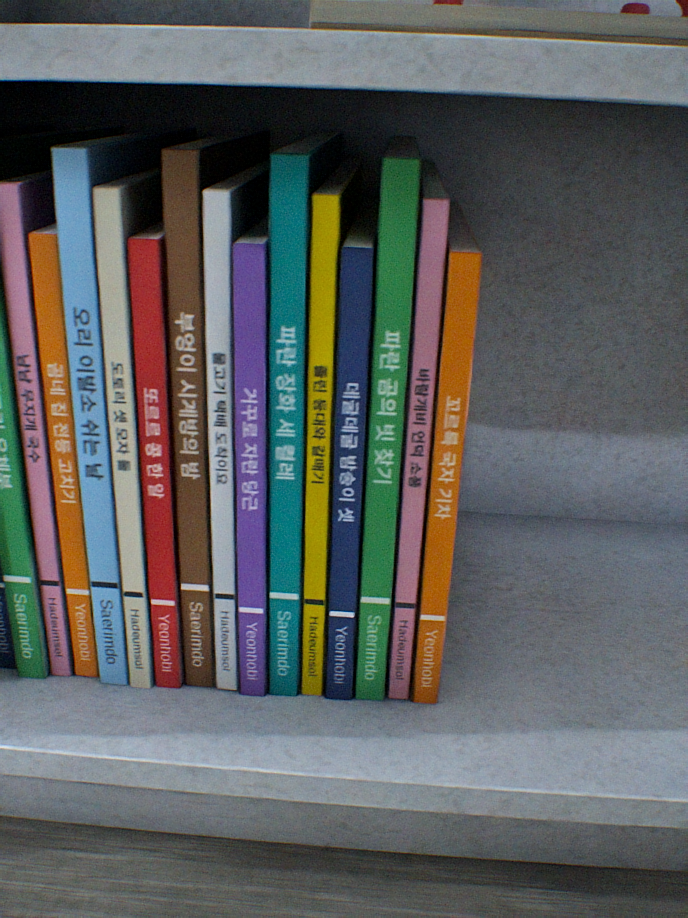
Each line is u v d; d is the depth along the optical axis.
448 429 0.371
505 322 0.574
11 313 0.363
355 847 0.439
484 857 0.436
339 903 0.410
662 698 0.440
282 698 0.431
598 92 0.278
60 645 0.432
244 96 0.529
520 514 0.629
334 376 0.372
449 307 0.350
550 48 0.274
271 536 0.396
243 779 0.387
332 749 0.398
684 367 0.577
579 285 0.560
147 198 0.374
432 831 0.431
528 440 0.606
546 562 0.566
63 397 0.378
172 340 0.364
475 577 0.545
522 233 0.550
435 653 0.418
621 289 0.559
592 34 0.293
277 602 0.410
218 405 0.373
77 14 0.516
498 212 0.546
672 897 0.417
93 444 0.382
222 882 0.418
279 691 0.431
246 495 0.386
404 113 0.526
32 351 0.370
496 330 0.576
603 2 0.493
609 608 0.517
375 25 0.296
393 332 0.355
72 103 0.537
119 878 0.418
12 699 0.421
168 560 0.404
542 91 0.279
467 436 0.608
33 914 0.396
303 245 0.342
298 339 0.358
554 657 0.470
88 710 0.416
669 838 0.422
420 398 0.369
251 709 0.422
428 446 0.377
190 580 0.411
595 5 0.494
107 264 0.348
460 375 0.361
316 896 0.413
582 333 0.573
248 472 0.381
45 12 0.517
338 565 0.399
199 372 0.369
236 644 0.424
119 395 0.370
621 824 0.421
